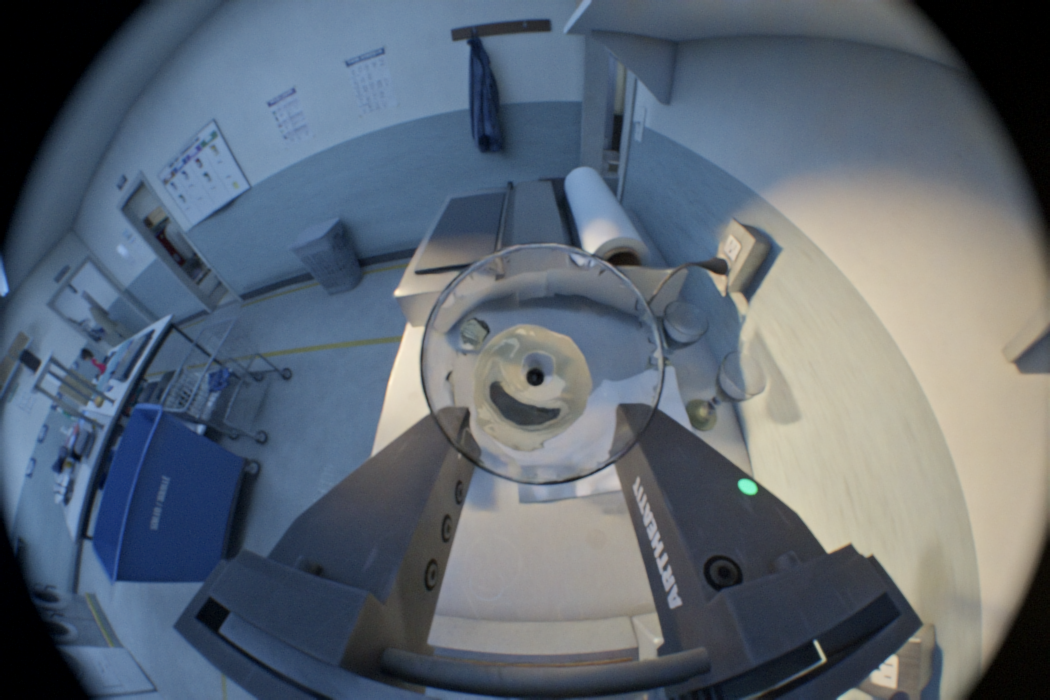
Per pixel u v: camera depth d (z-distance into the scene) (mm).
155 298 1989
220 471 963
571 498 374
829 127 130
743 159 293
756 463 359
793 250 254
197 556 676
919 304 99
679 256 587
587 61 952
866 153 103
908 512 101
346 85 997
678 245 582
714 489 55
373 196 1780
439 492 66
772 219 277
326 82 935
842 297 192
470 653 230
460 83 1142
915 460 104
